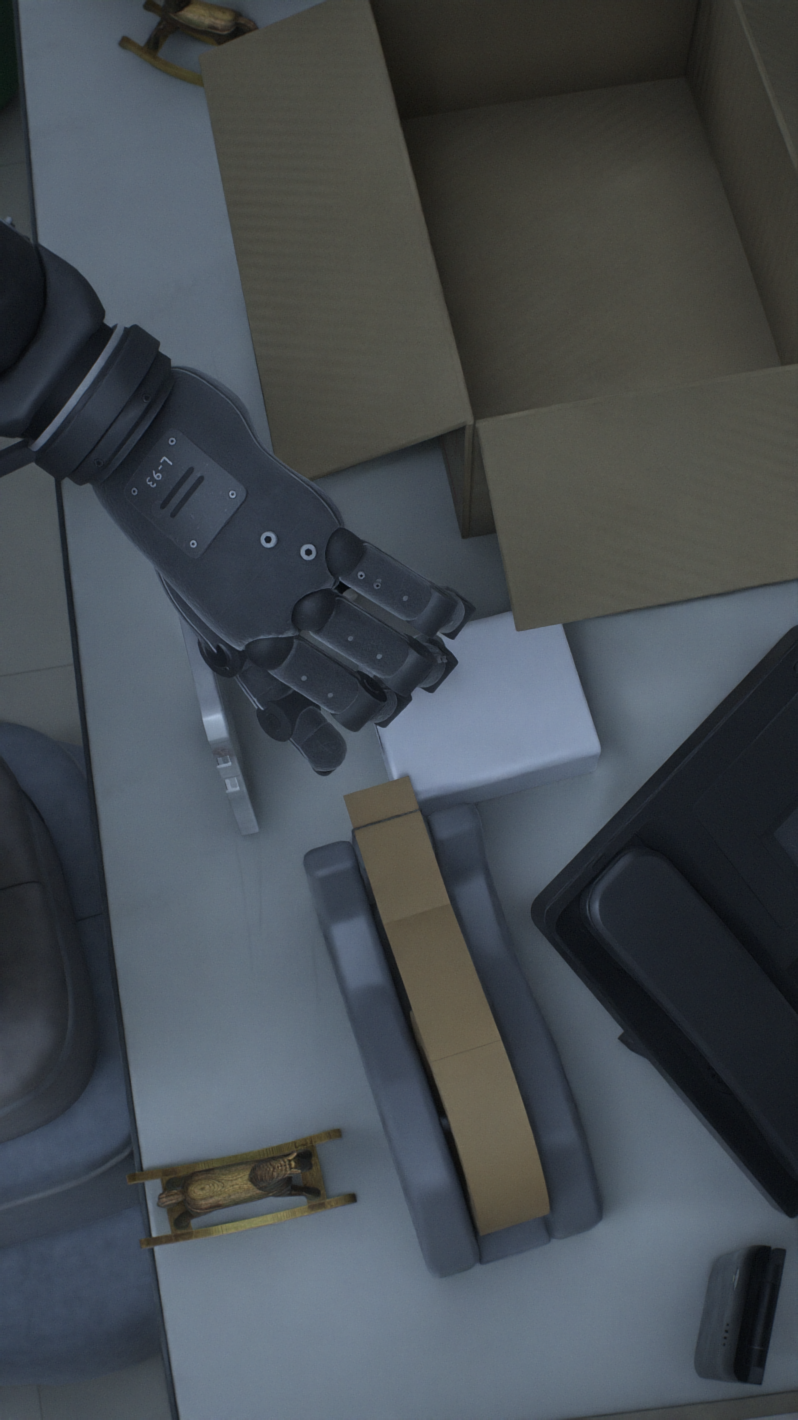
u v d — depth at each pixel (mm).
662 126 1035
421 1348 831
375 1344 832
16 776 1335
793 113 901
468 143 1032
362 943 844
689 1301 837
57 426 692
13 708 1836
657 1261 843
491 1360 829
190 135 1046
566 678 898
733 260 1005
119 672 940
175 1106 869
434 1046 764
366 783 919
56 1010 1160
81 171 1039
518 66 1011
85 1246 1492
